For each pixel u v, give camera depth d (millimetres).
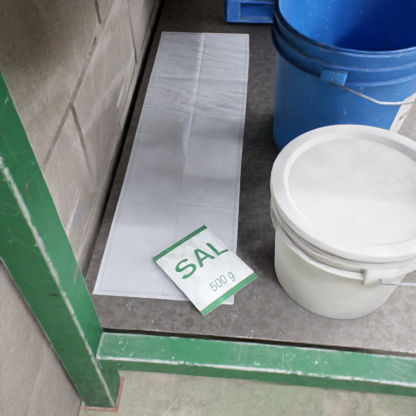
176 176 902
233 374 687
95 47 797
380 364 674
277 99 872
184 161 927
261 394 847
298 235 601
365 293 642
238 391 850
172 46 1181
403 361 677
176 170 912
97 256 788
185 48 1175
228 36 1207
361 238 570
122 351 687
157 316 718
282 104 854
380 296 667
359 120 787
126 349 689
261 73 1109
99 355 684
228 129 986
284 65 794
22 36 541
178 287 748
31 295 544
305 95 786
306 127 833
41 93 595
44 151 612
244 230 820
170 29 1231
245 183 890
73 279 563
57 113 647
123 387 856
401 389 669
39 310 571
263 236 811
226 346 691
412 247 552
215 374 693
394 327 706
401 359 679
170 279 758
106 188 902
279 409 831
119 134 974
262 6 1214
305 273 649
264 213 843
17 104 535
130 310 725
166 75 1105
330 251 560
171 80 1093
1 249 476
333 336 697
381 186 623
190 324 709
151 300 735
